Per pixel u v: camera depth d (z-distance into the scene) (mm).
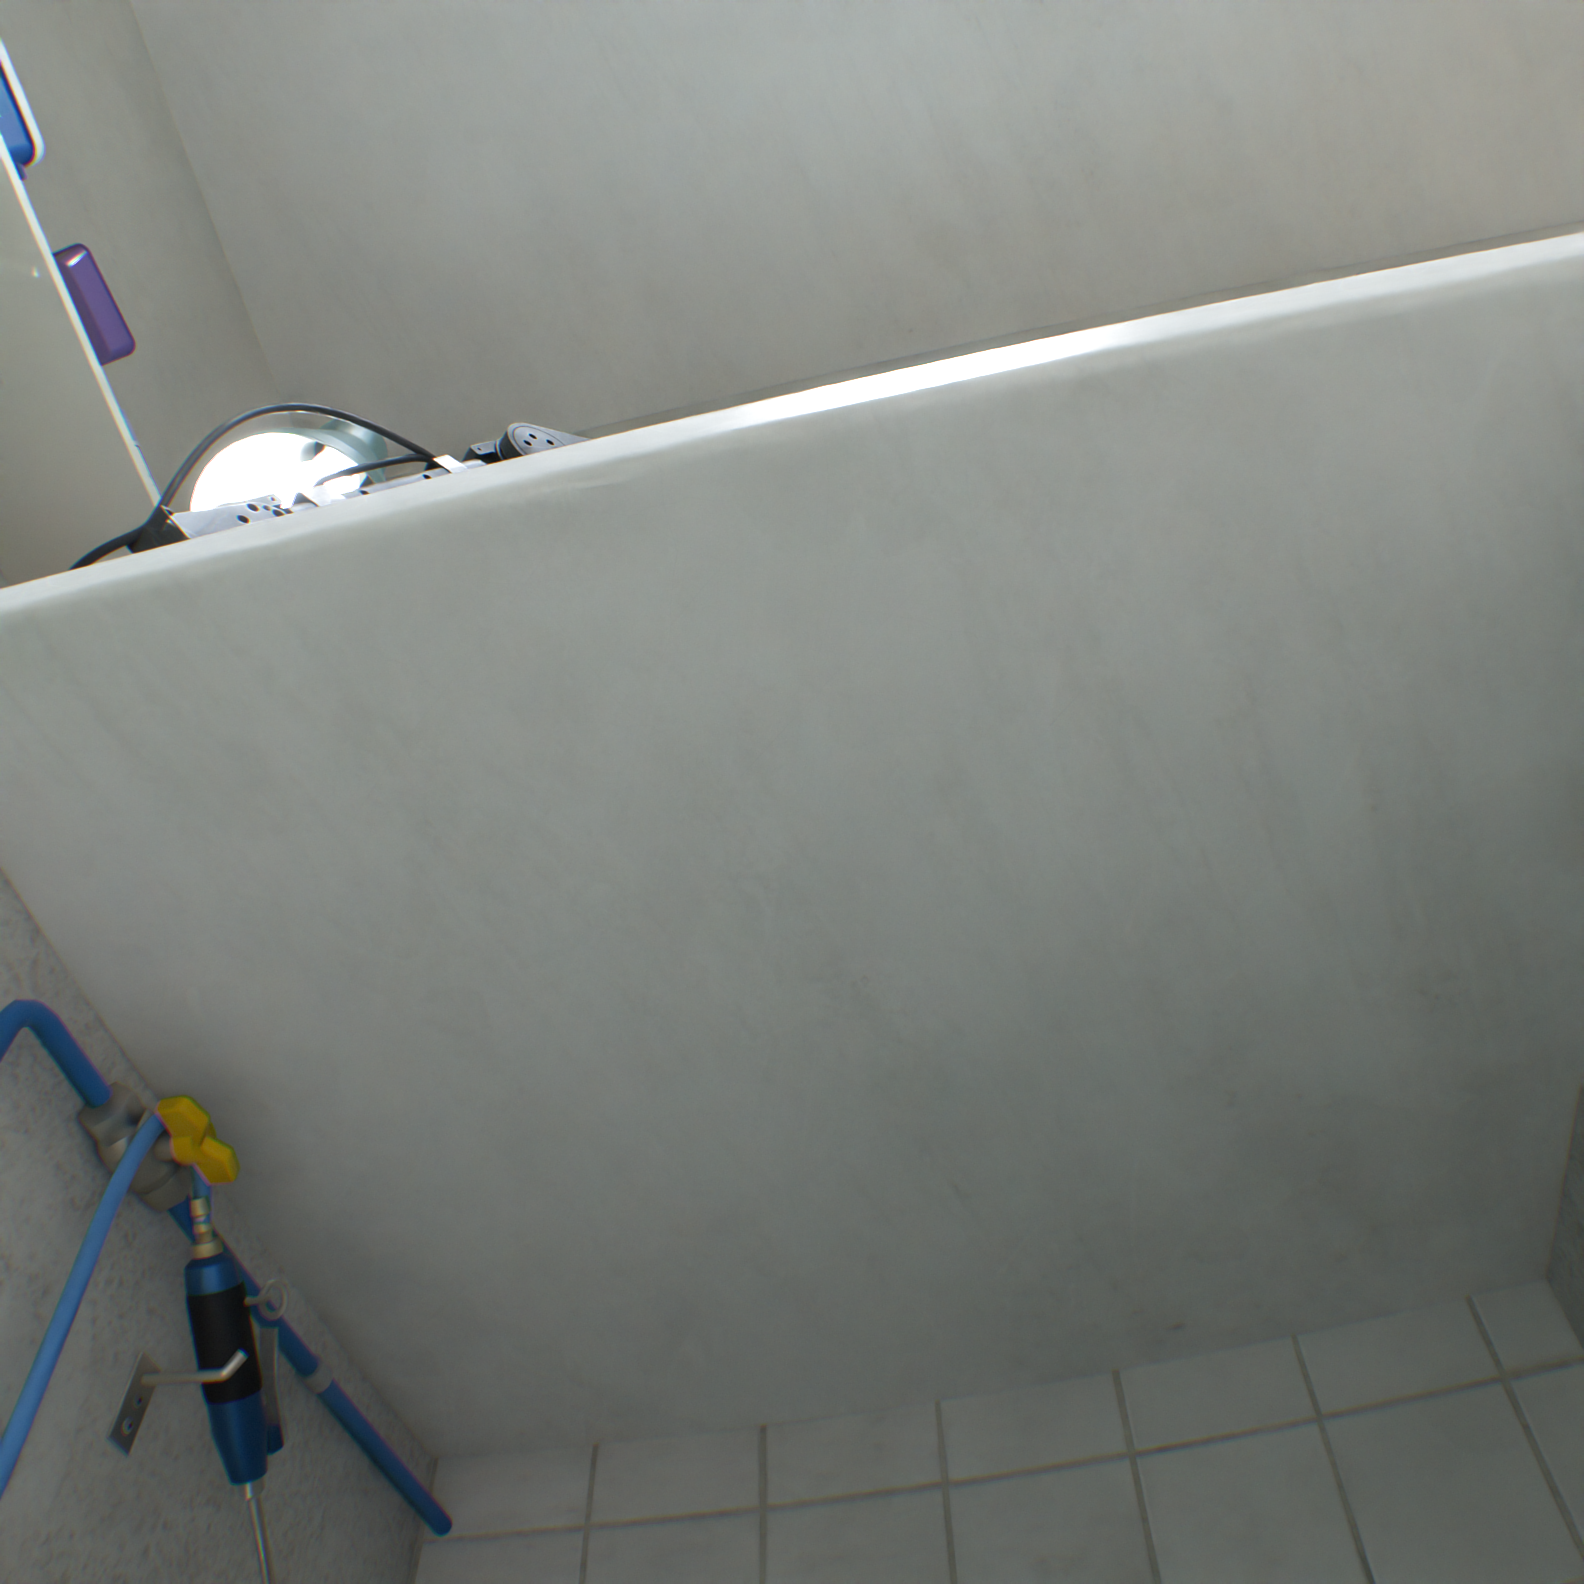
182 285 2107
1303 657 508
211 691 504
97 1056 579
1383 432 464
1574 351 450
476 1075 607
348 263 2297
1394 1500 640
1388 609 499
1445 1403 676
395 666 500
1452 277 445
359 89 2154
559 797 531
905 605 493
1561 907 576
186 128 2170
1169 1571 637
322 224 2262
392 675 502
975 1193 656
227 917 559
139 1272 567
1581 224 2279
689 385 2425
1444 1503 631
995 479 470
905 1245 675
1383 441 465
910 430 460
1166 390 455
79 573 504
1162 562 487
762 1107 620
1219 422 461
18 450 1455
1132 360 451
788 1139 631
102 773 522
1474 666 512
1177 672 509
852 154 2234
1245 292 2320
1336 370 452
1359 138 2227
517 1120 622
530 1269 681
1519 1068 628
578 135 2206
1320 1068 620
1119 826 544
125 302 1922
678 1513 724
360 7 2090
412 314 2346
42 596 491
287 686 504
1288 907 569
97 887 551
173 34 2094
